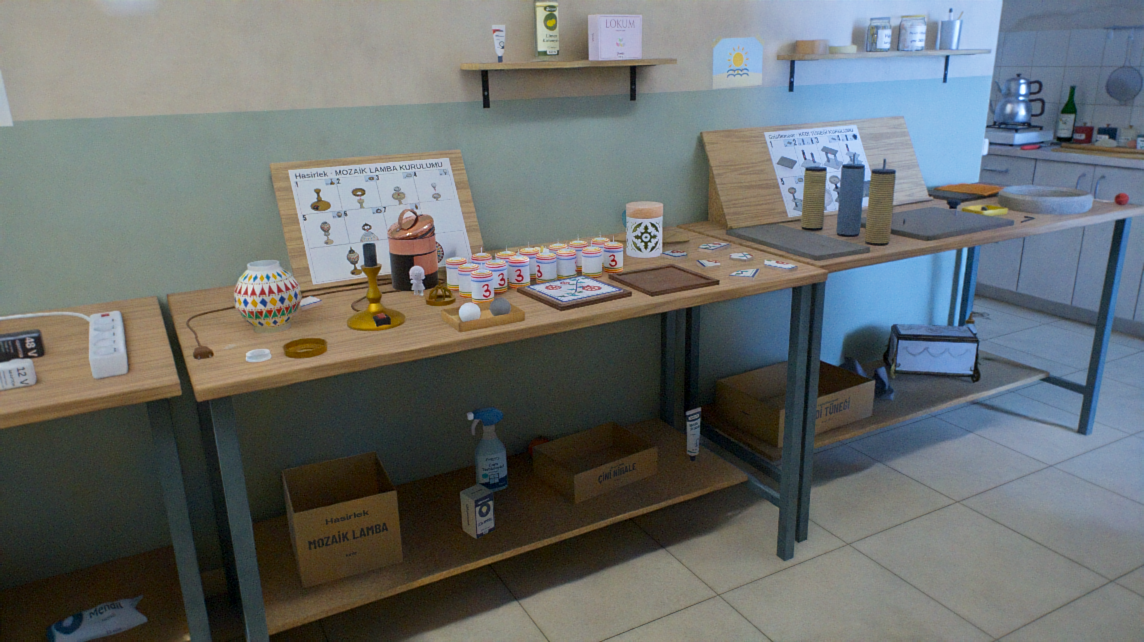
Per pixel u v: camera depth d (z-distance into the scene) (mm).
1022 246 4529
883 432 3176
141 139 1929
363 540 2017
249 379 1490
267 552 2133
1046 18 4807
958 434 3149
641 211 2255
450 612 2202
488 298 1886
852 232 2486
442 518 2269
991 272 4716
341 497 2216
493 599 2250
